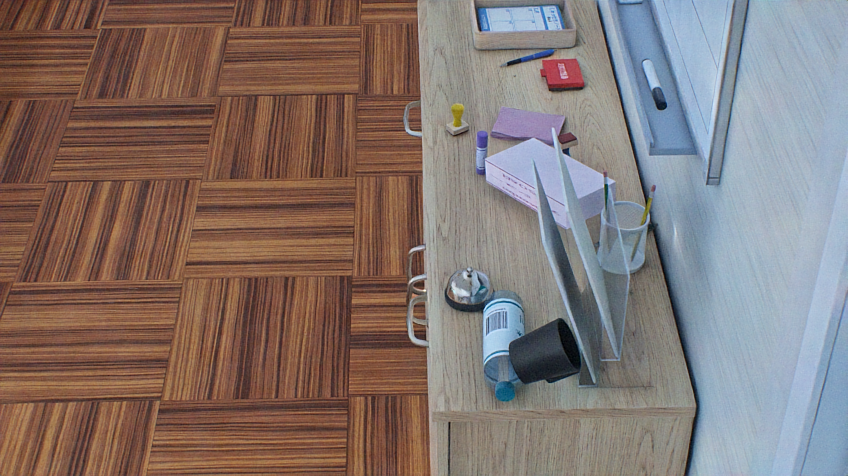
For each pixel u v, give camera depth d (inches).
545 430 81.33
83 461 118.79
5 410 123.80
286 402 124.36
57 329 132.52
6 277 138.88
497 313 82.88
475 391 81.05
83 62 172.80
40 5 184.90
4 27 180.14
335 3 184.75
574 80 107.56
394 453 119.27
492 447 82.18
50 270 139.73
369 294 136.35
